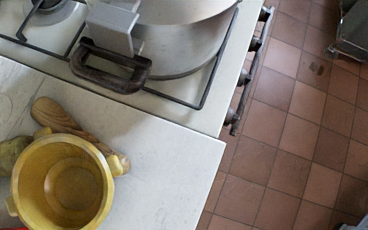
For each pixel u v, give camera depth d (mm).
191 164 449
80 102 463
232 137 1370
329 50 1459
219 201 1282
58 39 514
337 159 1377
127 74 504
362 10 1192
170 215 424
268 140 1379
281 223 1270
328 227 1276
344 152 1391
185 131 463
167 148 453
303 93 1464
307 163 1360
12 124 443
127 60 311
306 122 1420
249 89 697
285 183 1325
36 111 410
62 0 520
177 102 482
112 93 492
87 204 400
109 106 465
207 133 485
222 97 505
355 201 1320
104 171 341
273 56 1511
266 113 1417
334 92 1483
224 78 515
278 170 1341
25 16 522
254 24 554
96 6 267
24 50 503
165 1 296
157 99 495
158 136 457
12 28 515
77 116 456
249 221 1264
